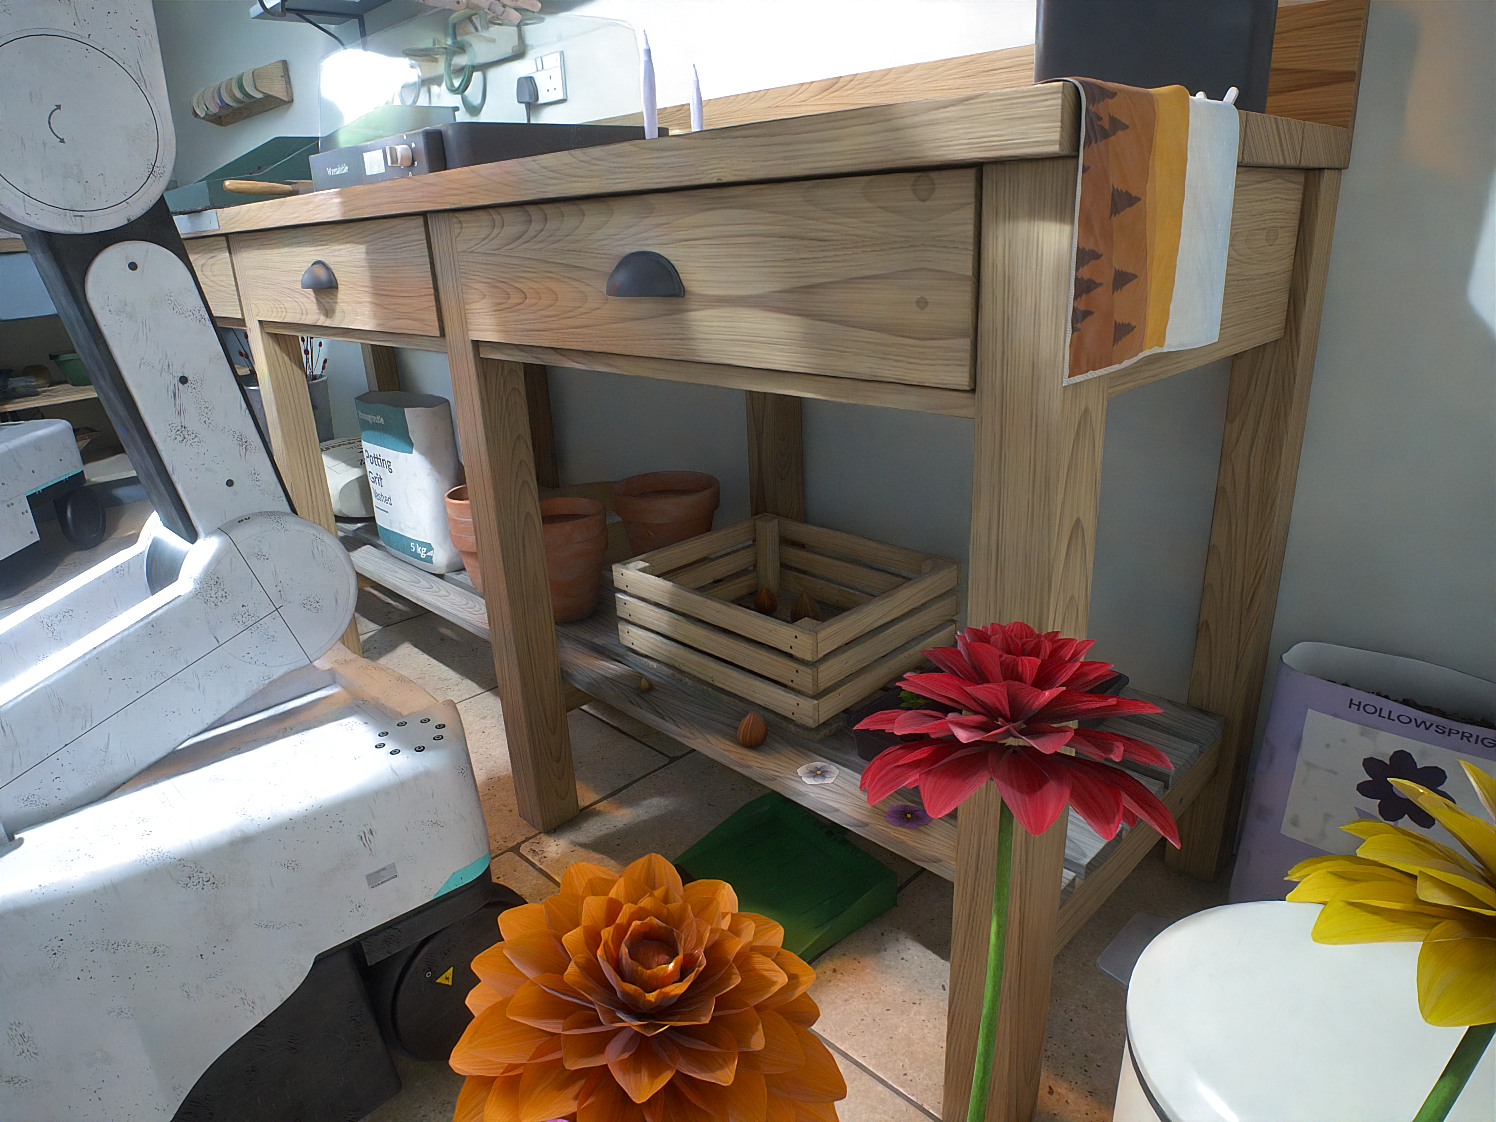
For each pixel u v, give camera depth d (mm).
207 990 743
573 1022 193
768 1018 207
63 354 3108
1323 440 1012
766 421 1503
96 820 755
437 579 1655
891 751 275
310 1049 804
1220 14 776
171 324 790
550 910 213
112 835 734
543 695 1284
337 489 1948
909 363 661
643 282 805
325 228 1285
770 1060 200
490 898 953
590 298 901
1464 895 184
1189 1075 496
